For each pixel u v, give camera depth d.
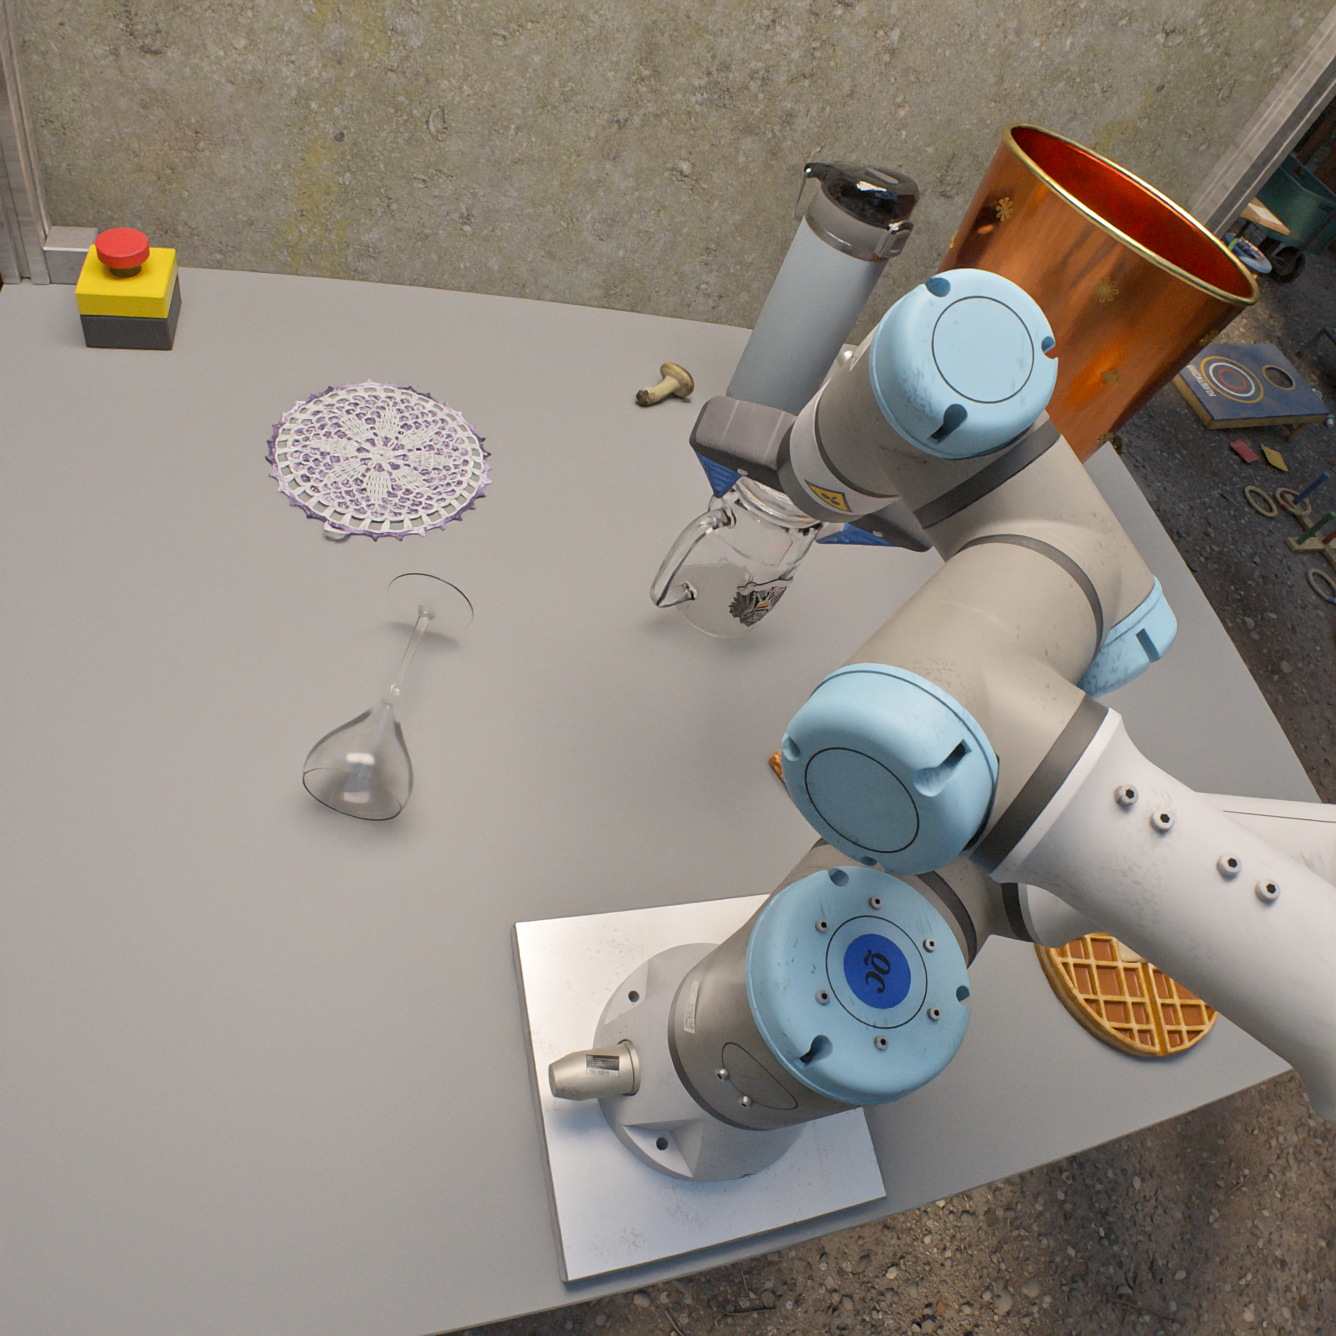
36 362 0.622
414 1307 0.393
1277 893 0.214
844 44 0.681
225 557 0.584
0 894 0.430
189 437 0.628
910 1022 0.314
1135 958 0.613
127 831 0.470
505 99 0.670
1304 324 4.100
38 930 0.427
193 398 0.649
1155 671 0.830
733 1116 0.379
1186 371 3.032
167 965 0.440
